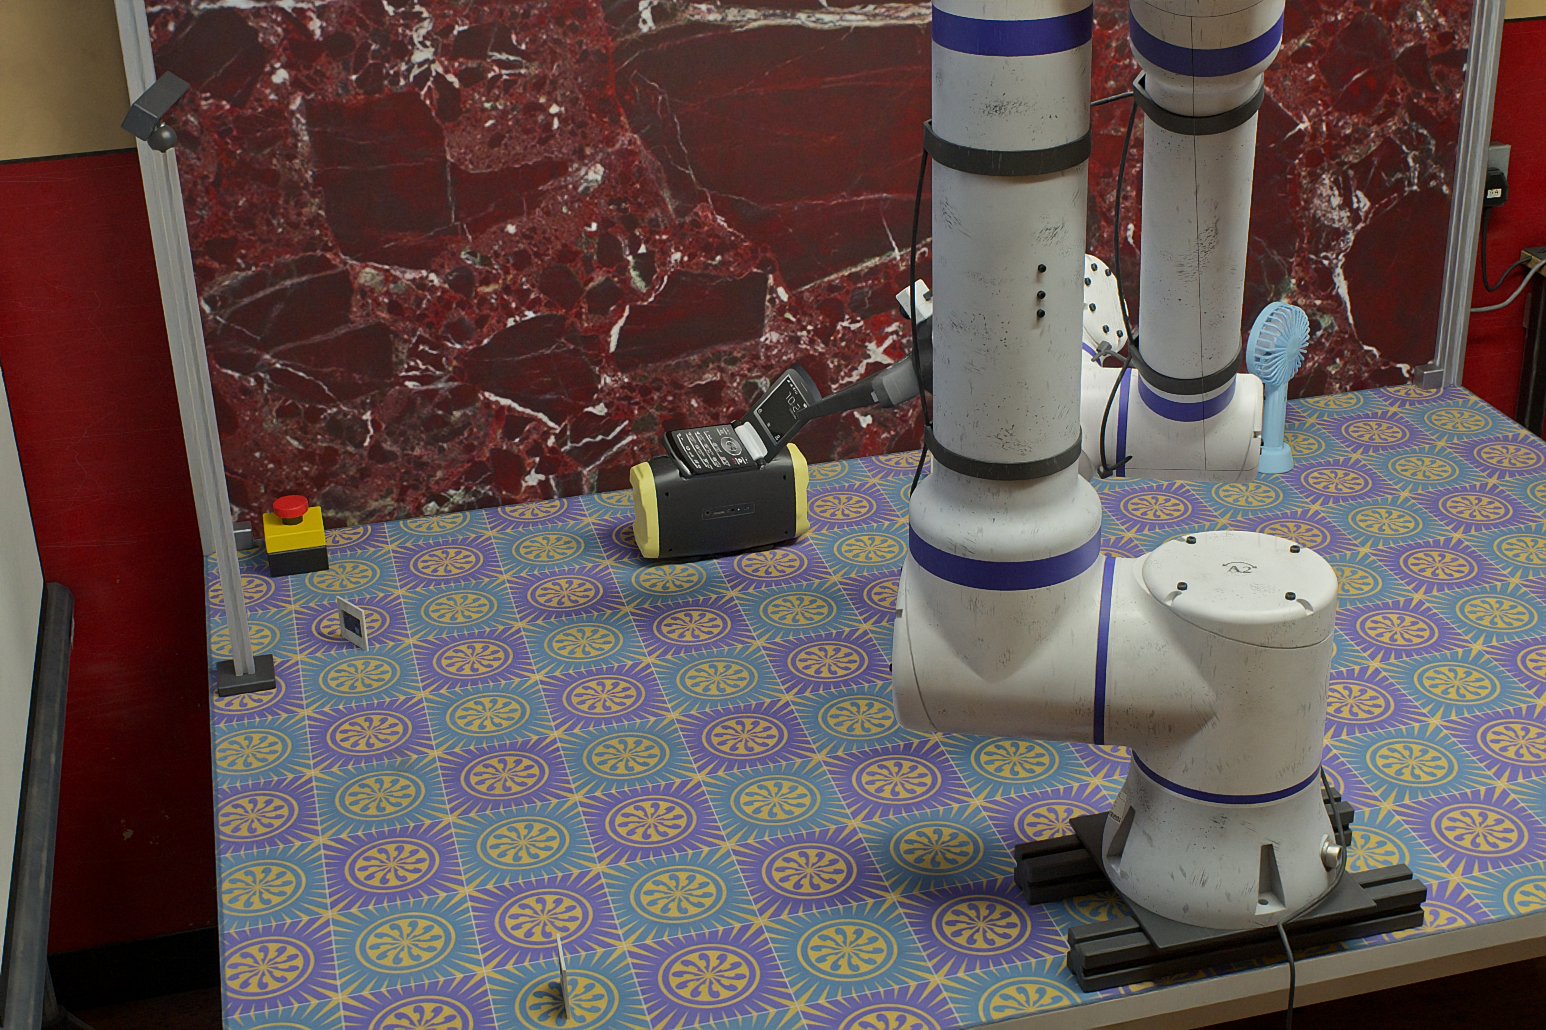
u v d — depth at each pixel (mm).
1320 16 2658
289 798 2056
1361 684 2194
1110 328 1985
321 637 2349
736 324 2626
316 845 1982
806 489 2665
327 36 2355
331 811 2033
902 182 2605
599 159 2494
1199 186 1636
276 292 2460
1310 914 1767
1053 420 1640
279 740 2154
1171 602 1686
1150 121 1620
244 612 2224
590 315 2572
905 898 1881
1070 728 1732
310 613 2401
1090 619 1704
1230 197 1652
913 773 2066
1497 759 2058
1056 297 1593
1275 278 2799
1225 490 2628
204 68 2335
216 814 2034
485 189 2474
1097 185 2675
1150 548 2490
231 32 2326
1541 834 1941
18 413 2543
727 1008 1751
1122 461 1905
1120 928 1768
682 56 2469
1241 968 1779
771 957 1810
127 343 2542
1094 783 2040
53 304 2500
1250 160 1641
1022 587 1676
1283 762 1713
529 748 2127
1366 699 2167
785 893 1893
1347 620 2319
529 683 2245
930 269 2664
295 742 2149
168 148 2006
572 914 1874
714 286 2598
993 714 1736
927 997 1756
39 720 2328
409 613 2395
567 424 2623
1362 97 2721
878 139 2574
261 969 1814
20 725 2211
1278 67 2672
